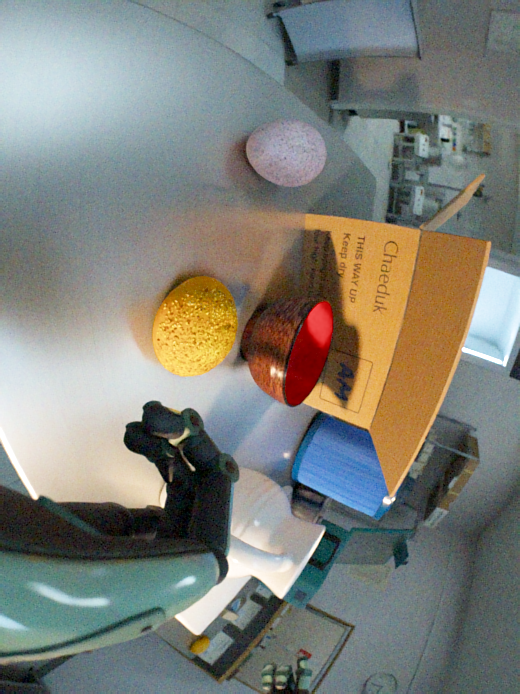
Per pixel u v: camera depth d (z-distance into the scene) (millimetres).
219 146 175
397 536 802
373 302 303
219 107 158
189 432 104
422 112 1495
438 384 206
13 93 57
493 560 1549
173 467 106
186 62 119
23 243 98
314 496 649
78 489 161
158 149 138
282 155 172
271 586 179
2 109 58
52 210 104
